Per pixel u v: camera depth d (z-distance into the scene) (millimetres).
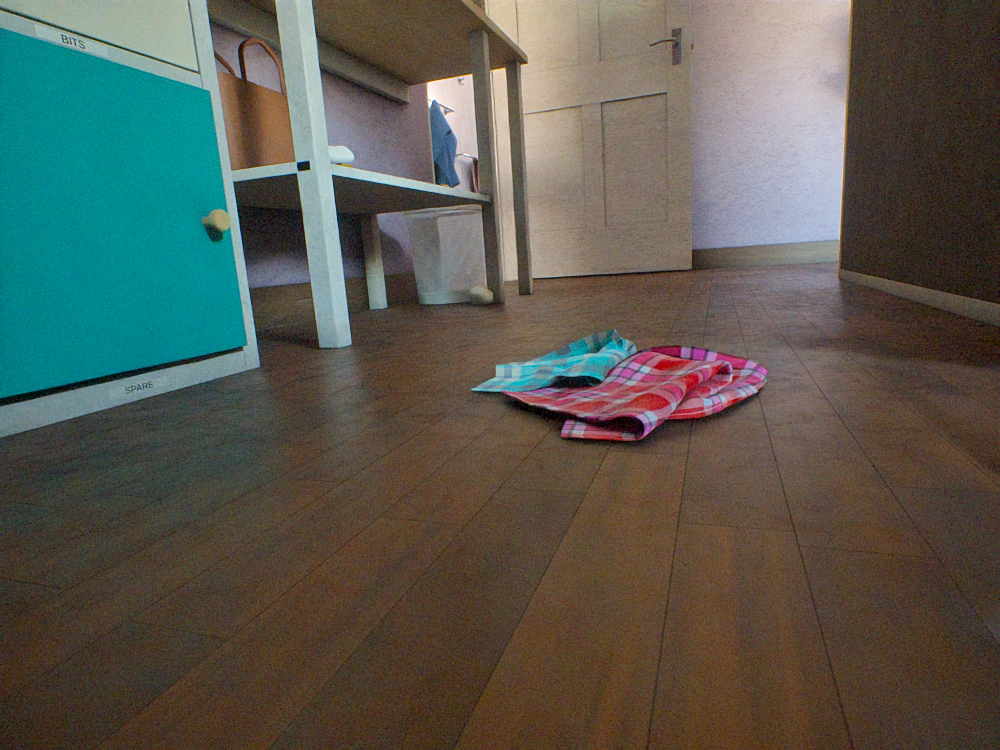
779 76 2750
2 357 534
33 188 558
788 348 719
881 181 1316
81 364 601
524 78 2985
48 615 246
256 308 1410
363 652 208
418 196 1421
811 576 235
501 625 218
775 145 2813
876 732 160
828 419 433
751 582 234
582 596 233
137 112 657
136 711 188
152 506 358
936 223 984
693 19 2818
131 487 393
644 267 2991
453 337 1043
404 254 2101
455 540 287
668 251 2939
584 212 3042
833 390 512
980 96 822
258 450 456
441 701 183
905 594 220
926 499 295
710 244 2999
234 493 369
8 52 537
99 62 616
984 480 312
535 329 1074
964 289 871
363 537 297
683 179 2849
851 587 226
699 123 2902
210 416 579
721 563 250
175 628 231
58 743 177
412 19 1512
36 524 343
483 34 1612
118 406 657
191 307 726
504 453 409
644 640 204
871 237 1398
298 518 325
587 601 229
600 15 2827
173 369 727
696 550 262
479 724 173
